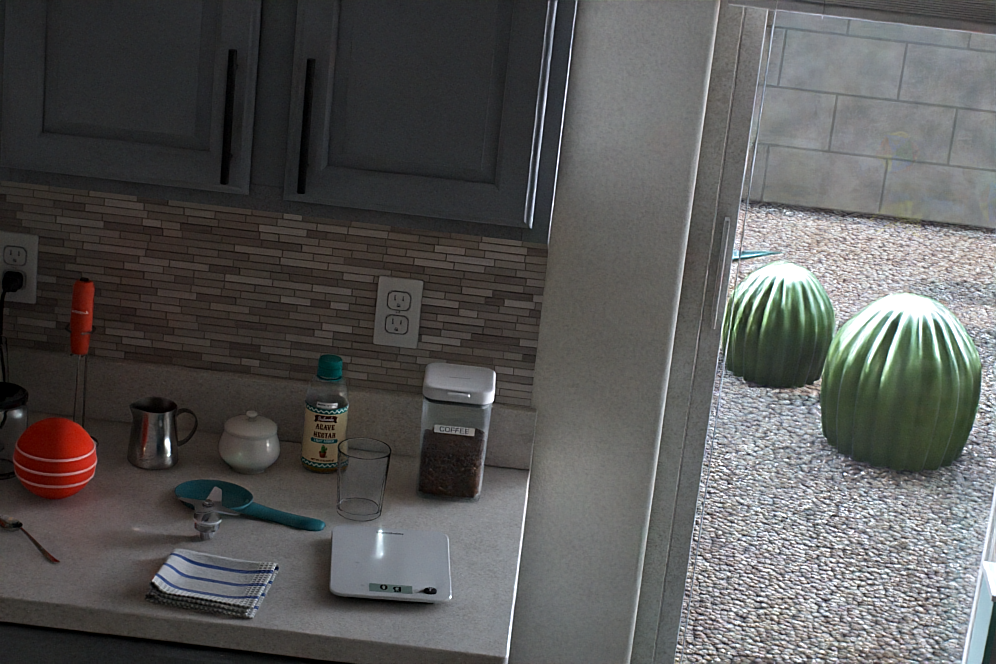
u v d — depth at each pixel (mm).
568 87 3704
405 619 3392
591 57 3686
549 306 3827
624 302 3817
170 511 3633
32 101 3421
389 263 3811
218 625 3328
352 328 3854
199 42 3378
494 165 3421
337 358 3776
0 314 3769
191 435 3793
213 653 3363
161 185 3474
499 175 3418
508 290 3815
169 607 3354
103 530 3552
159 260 3833
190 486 3693
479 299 3822
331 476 3807
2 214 3823
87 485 3687
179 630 3334
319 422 3776
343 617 3379
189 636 3336
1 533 3510
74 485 3587
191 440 3880
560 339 3844
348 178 3432
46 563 3438
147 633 3339
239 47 3376
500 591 3500
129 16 3371
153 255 3830
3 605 3337
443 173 3429
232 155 3430
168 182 3453
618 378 3861
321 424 3776
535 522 3955
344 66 3382
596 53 3683
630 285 3807
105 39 3385
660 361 3847
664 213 3763
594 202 3764
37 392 3907
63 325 3880
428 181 3427
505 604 3464
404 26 3353
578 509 3943
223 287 3841
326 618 3371
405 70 3374
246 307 3852
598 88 3702
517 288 3813
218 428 3909
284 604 3396
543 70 3364
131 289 3852
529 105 3379
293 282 3831
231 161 3433
